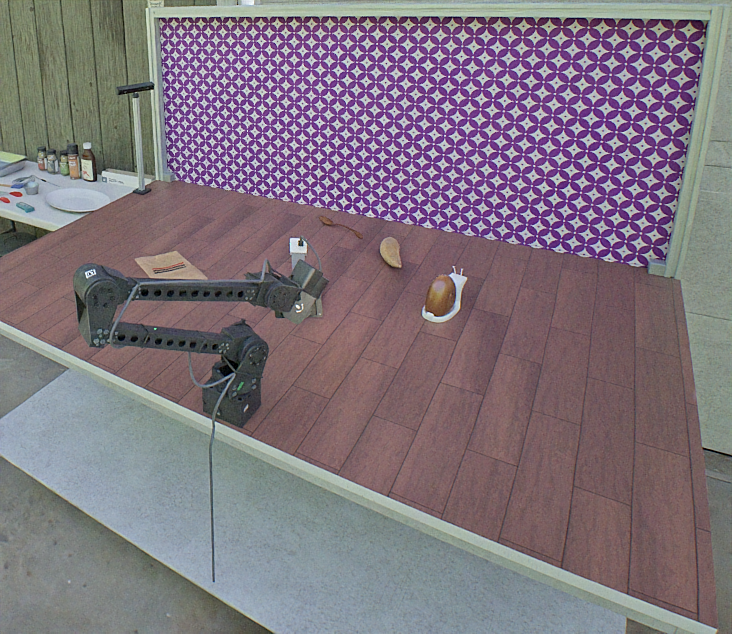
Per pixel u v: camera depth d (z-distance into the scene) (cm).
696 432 108.2
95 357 151.5
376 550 155.7
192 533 166.5
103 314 107.2
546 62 173.0
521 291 163.8
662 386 121.6
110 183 308.6
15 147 369.3
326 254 195.4
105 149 323.2
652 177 162.4
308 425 123.0
